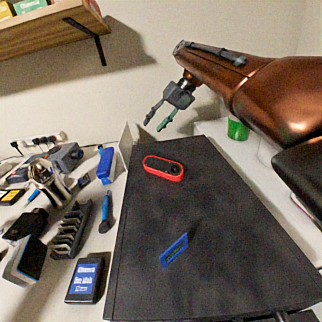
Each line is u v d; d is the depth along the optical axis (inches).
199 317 4.42
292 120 2.40
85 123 26.75
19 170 21.60
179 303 4.86
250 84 3.55
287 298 4.30
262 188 10.74
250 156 14.34
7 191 18.08
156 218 8.28
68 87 23.58
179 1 18.19
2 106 25.27
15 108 25.43
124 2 18.29
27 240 9.62
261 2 18.02
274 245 5.88
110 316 4.80
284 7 18.18
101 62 21.61
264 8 18.32
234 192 8.84
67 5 10.69
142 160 14.01
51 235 12.27
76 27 14.71
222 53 5.35
